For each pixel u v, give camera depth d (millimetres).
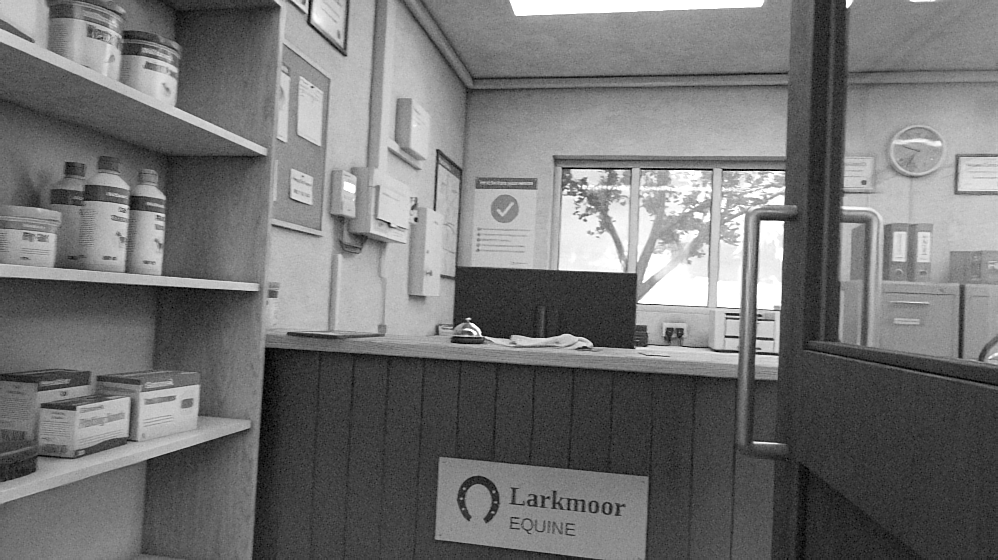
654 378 1530
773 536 926
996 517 411
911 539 520
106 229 1171
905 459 537
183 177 1606
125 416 1241
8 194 1213
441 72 3868
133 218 1274
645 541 1515
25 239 998
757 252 887
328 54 2460
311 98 2318
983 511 425
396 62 3149
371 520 1645
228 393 1560
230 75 1593
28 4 997
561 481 1556
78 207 1250
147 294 1572
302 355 1698
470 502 1596
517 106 4388
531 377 1584
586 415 1555
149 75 1255
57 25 1089
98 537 1456
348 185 2573
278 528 1691
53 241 1039
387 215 2806
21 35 988
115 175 1198
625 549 1522
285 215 2183
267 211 1560
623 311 1814
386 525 1637
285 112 2148
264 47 1579
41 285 1289
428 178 3712
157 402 1310
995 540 411
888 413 572
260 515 1702
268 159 1565
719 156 4146
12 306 1230
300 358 1699
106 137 1431
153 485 1587
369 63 2836
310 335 1575
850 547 676
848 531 683
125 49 1248
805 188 847
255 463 1549
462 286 1904
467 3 3309
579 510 1546
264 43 1579
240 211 1573
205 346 1576
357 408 1664
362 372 1665
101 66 1115
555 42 3740
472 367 1612
